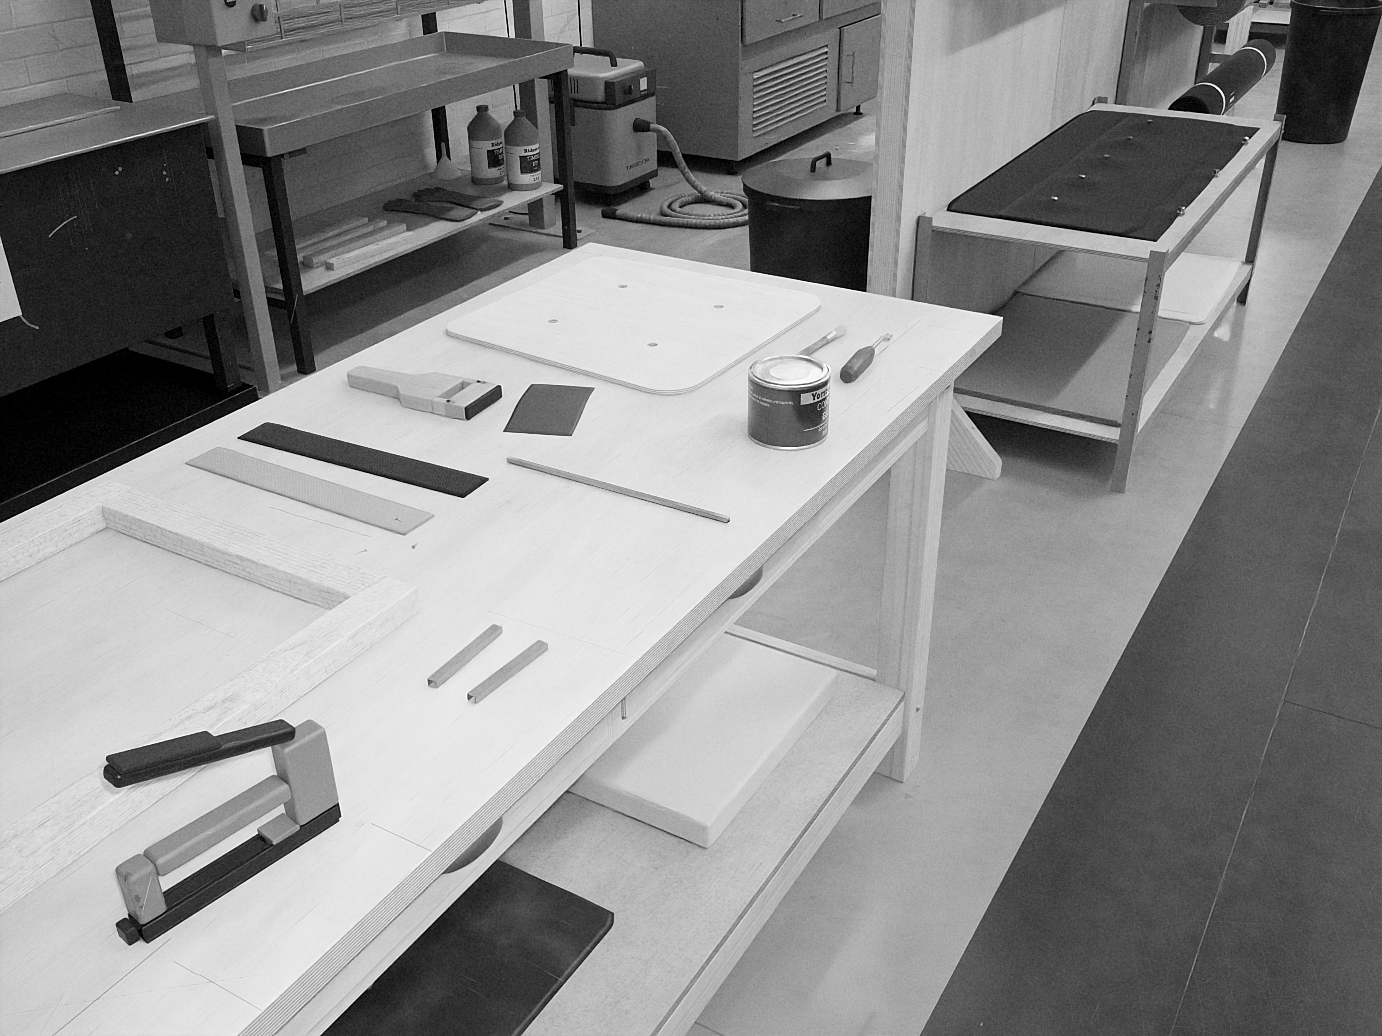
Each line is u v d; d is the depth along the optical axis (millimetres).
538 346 1880
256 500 1506
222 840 1024
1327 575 2934
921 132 3130
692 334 1915
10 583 1355
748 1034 1881
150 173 3311
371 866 998
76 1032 868
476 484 1528
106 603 1320
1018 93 3688
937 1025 1891
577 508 1482
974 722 2493
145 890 916
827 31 6253
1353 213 5313
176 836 939
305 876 989
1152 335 3077
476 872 1192
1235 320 4296
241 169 3551
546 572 1364
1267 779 2344
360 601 1264
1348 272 4693
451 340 1928
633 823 1973
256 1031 882
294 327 3908
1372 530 3105
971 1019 1900
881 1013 1910
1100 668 2639
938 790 2327
